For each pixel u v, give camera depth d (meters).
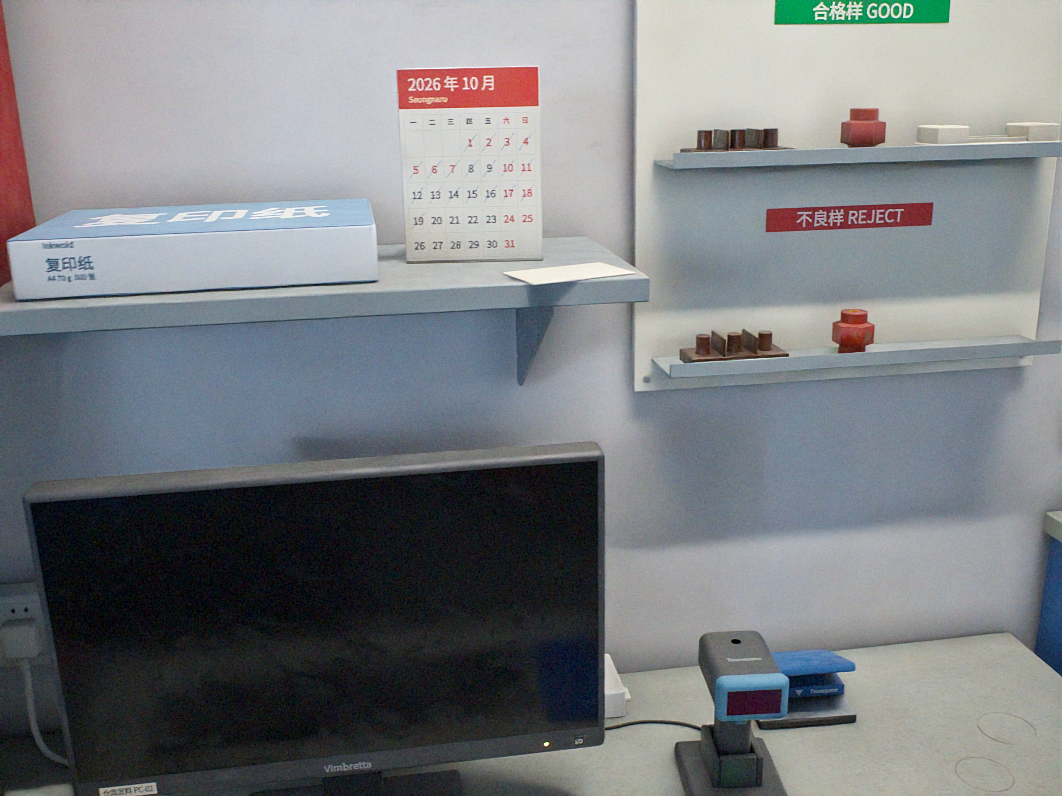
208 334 1.117
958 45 1.140
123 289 0.862
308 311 0.863
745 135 1.115
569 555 0.958
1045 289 1.259
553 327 1.175
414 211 0.977
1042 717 1.198
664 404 1.223
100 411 1.122
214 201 1.080
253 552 0.909
